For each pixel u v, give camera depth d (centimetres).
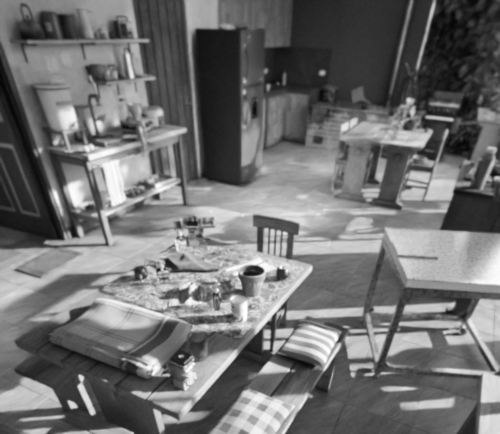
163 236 421.1
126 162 443.7
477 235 250.2
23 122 328.9
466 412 239.8
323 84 750.0
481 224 296.4
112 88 394.3
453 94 669.1
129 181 457.6
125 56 380.5
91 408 214.8
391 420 232.7
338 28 686.3
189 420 227.5
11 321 295.4
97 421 167.6
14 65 306.6
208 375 145.3
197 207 490.8
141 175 471.9
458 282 202.3
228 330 166.8
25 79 317.3
